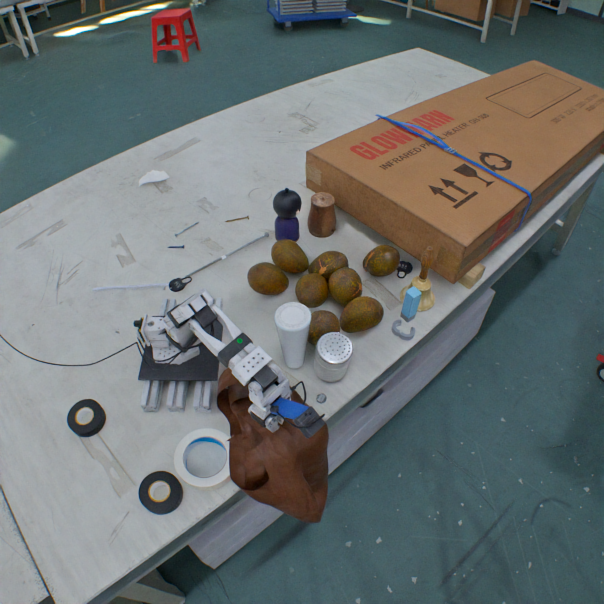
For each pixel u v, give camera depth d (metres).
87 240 1.175
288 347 0.843
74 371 0.901
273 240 1.166
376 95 1.762
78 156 2.826
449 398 1.656
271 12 4.574
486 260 1.123
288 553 1.293
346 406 0.873
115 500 0.725
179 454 0.765
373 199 1.067
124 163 1.430
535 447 1.508
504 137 1.246
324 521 1.363
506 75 1.606
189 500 0.733
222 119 1.617
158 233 1.189
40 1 4.138
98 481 0.746
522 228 1.211
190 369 0.869
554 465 1.457
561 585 1.181
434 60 2.089
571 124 1.345
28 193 2.561
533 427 1.562
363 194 1.085
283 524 1.356
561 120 1.359
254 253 1.135
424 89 1.823
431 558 1.272
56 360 0.918
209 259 1.121
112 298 1.036
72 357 0.924
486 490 1.414
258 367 0.669
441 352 1.561
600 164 1.479
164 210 1.254
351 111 1.656
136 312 1.009
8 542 0.657
